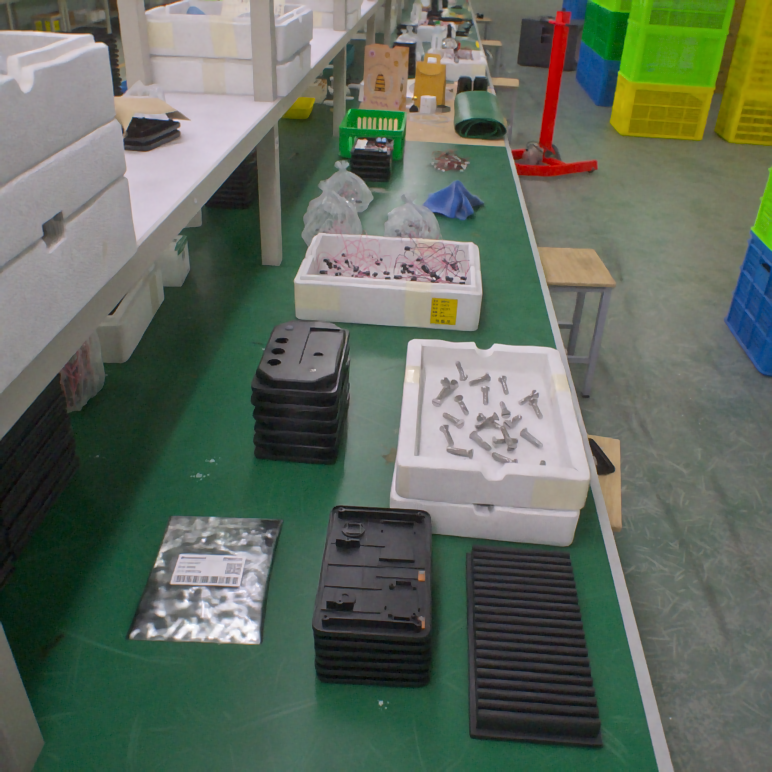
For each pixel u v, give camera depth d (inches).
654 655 67.98
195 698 29.52
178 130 48.93
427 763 27.60
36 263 23.61
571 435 38.52
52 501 38.70
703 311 130.93
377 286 55.77
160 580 34.02
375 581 31.34
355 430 45.54
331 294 56.19
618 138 238.62
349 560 32.38
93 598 33.60
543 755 28.04
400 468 36.10
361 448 44.02
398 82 117.19
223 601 33.18
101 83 27.52
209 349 53.22
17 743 25.53
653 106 238.89
